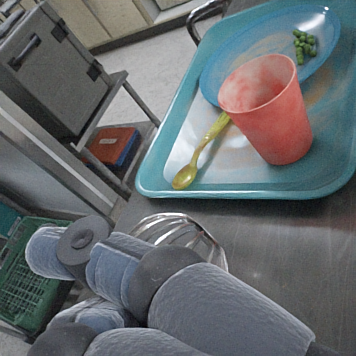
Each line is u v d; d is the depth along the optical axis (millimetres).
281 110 300
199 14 1292
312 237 304
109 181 1931
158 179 454
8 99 1371
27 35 1459
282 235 320
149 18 3040
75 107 1638
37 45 1486
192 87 538
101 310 90
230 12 635
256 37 524
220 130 441
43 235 112
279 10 509
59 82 1574
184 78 543
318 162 340
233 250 339
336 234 294
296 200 334
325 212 311
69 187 1601
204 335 67
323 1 490
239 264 326
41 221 1962
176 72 2600
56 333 76
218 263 323
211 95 484
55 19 1554
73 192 1641
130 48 3388
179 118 509
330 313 261
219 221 369
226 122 446
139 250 95
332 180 308
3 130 1358
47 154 1499
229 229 356
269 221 336
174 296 76
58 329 78
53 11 1546
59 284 1665
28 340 1547
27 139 1431
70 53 1613
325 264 284
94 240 102
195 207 399
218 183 396
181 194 394
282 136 321
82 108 1667
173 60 2742
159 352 66
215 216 375
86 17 3303
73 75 1627
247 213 355
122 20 3156
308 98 398
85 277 103
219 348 64
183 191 395
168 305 76
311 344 68
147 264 88
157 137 489
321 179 324
